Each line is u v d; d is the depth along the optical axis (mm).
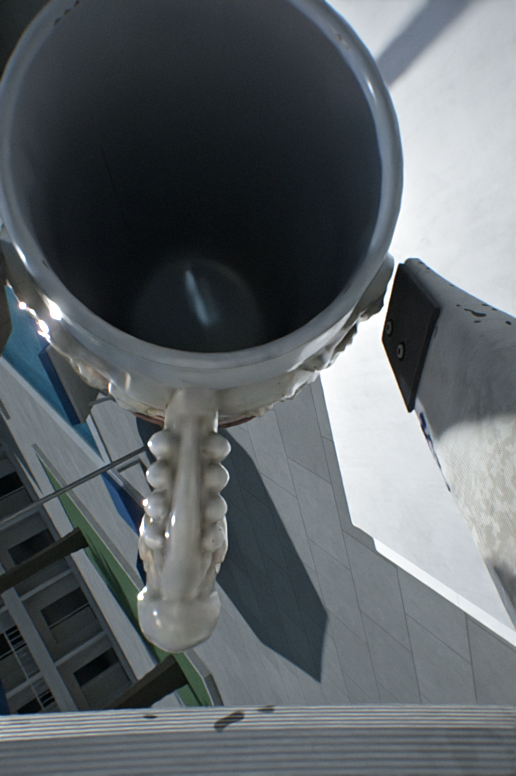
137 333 222
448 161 574
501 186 541
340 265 131
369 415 868
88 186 146
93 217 160
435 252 633
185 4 105
